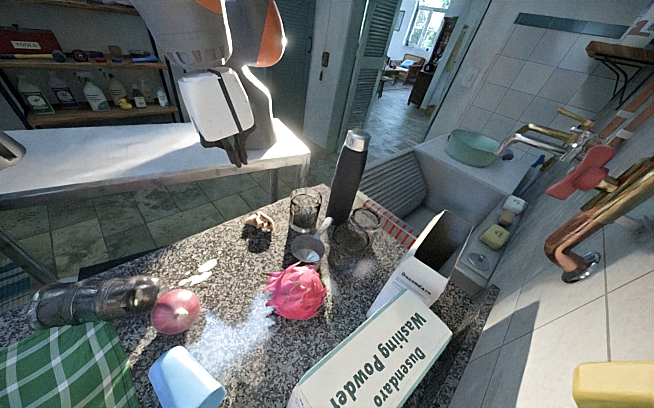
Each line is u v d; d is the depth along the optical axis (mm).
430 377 400
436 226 459
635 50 688
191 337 388
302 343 408
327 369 205
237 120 406
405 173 1162
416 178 1204
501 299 442
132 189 690
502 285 498
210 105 365
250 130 451
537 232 561
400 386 204
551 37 1209
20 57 1344
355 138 487
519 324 314
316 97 2627
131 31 1766
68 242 1429
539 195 915
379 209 776
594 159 238
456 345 406
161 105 1962
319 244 542
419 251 512
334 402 188
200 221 1730
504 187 1126
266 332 412
